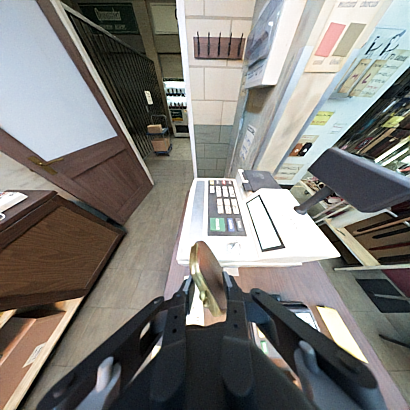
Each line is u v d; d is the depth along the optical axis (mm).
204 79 920
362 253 951
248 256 259
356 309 899
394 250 833
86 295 925
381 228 902
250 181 392
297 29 325
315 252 199
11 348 561
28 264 581
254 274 357
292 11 305
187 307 87
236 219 330
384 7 247
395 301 922
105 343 50
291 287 332
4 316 532
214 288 111
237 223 319
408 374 674
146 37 2858
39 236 621
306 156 1116
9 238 517
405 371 682
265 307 65
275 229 247
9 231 517
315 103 401
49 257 664
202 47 773
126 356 51
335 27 270
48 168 728
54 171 758
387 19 495
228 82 932
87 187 992
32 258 595
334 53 304
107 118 1085
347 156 172
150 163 2793
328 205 1323
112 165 1210
